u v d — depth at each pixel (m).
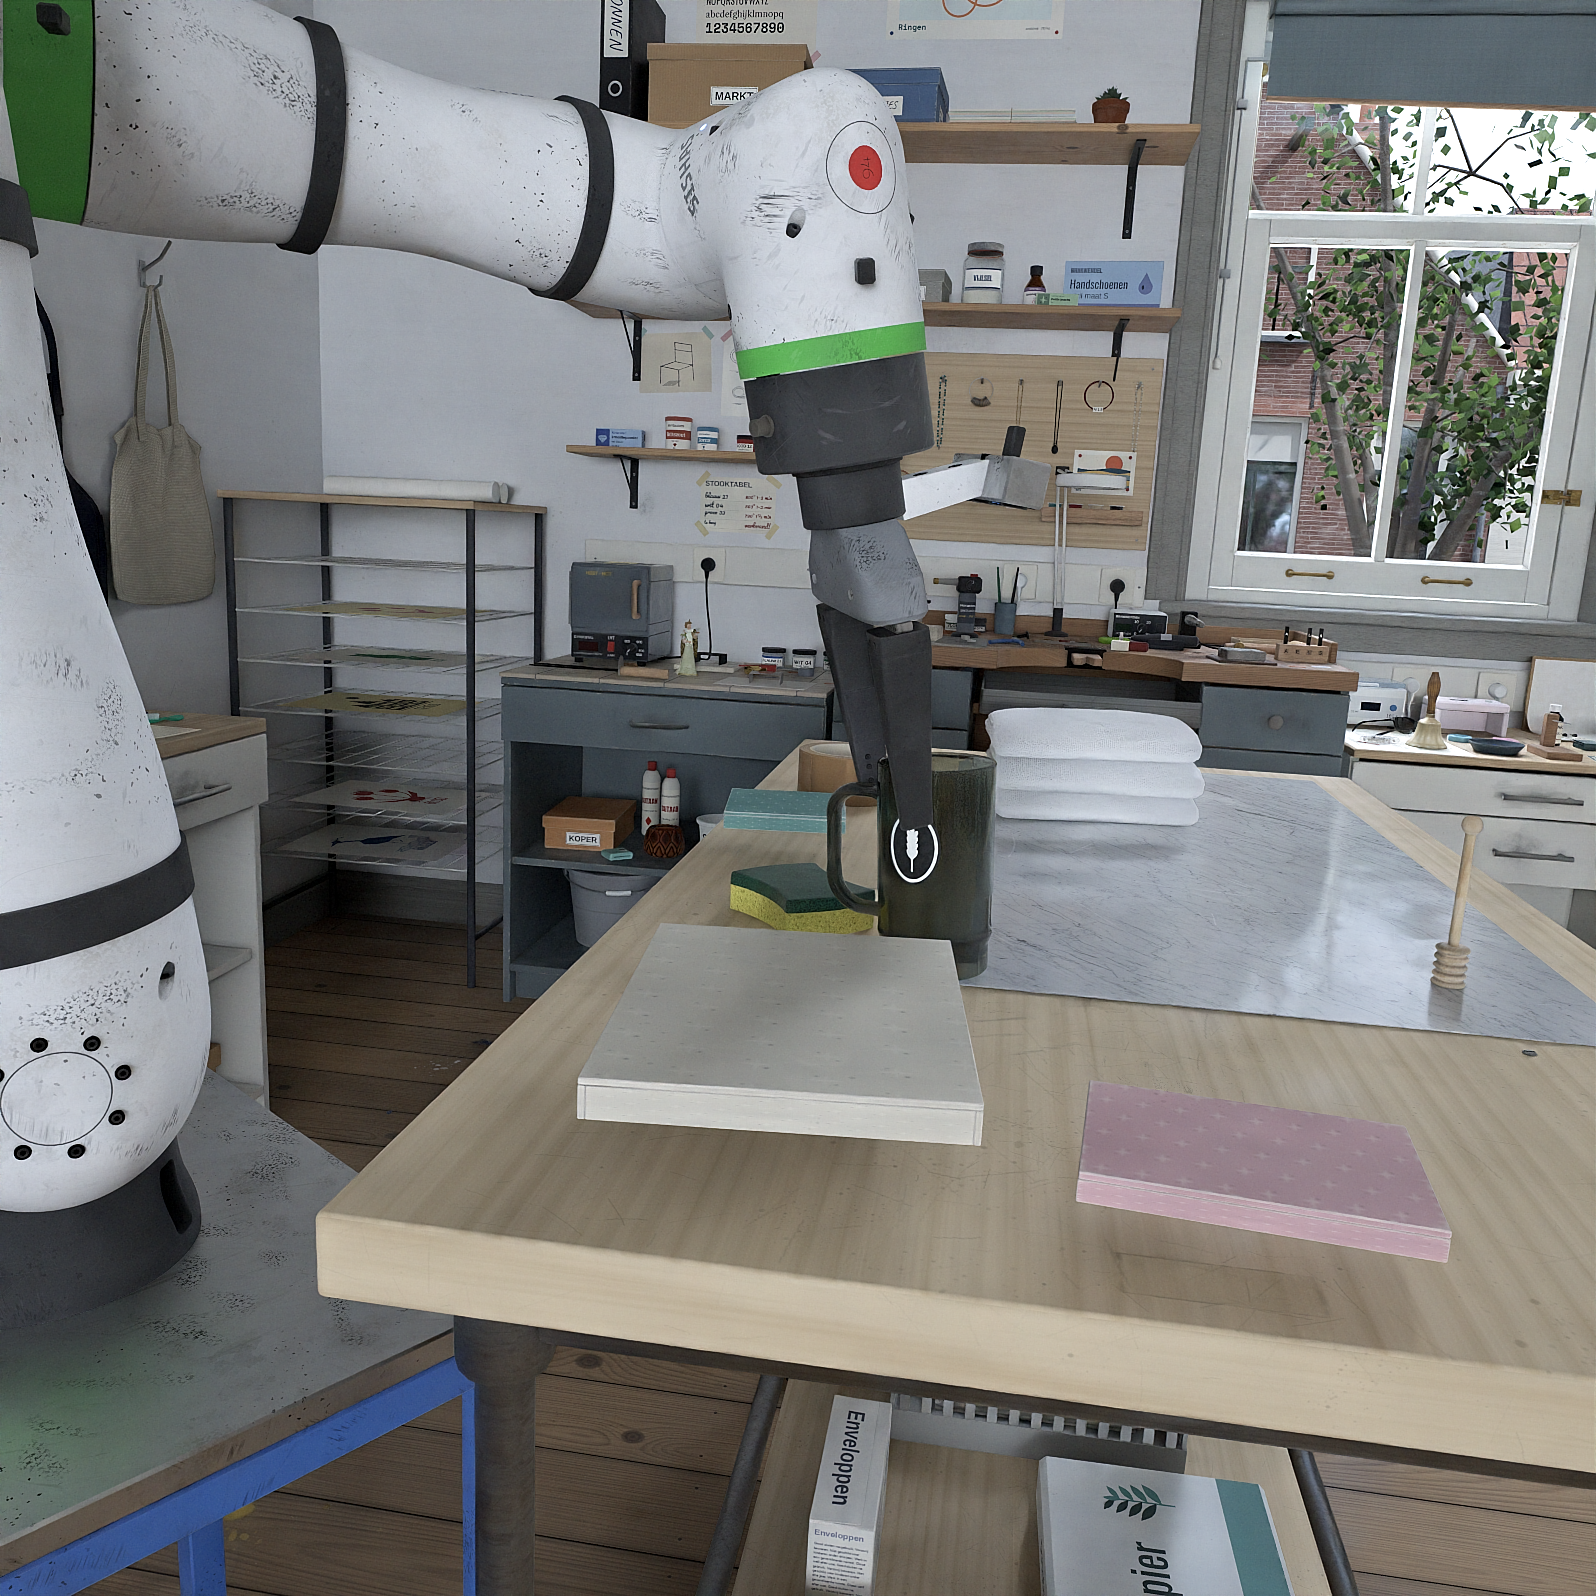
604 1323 0.485
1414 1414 0.443
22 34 0.546
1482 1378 0.437
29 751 0.444
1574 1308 0.473
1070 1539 1.156
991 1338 0.462
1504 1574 1.502
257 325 3.197
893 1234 0.502
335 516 3.573
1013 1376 0.464
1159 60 3.052
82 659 0.462
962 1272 0.478
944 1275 0.475
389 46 3.316
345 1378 0.605
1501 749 2.698
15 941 0.446
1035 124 2.881
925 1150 0.572
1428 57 3.023
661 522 3.438
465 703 3.421
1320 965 0.854
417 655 3.398
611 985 0.757
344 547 3.586
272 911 3.444
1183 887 1.035
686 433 3.295
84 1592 1.381
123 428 2.705
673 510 3.427
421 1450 1.619
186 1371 0.604
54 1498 0.523
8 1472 0.536
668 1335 0.482
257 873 2.325
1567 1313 0.470
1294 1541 1.233
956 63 3.120
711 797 3.519
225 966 2.269
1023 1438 1.325
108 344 2.679
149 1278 0.671
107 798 0.467
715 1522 1.526
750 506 3.393
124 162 0.588
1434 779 2.676
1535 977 0.850
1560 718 2.862
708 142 0.676
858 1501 1.096
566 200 0.700
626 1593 1.417
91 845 0.461
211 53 0.589
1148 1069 0.673
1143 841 1.192
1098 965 0.832
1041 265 3.176
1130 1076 0.663
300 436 3.430
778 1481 1.280
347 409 3.512
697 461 3.393
